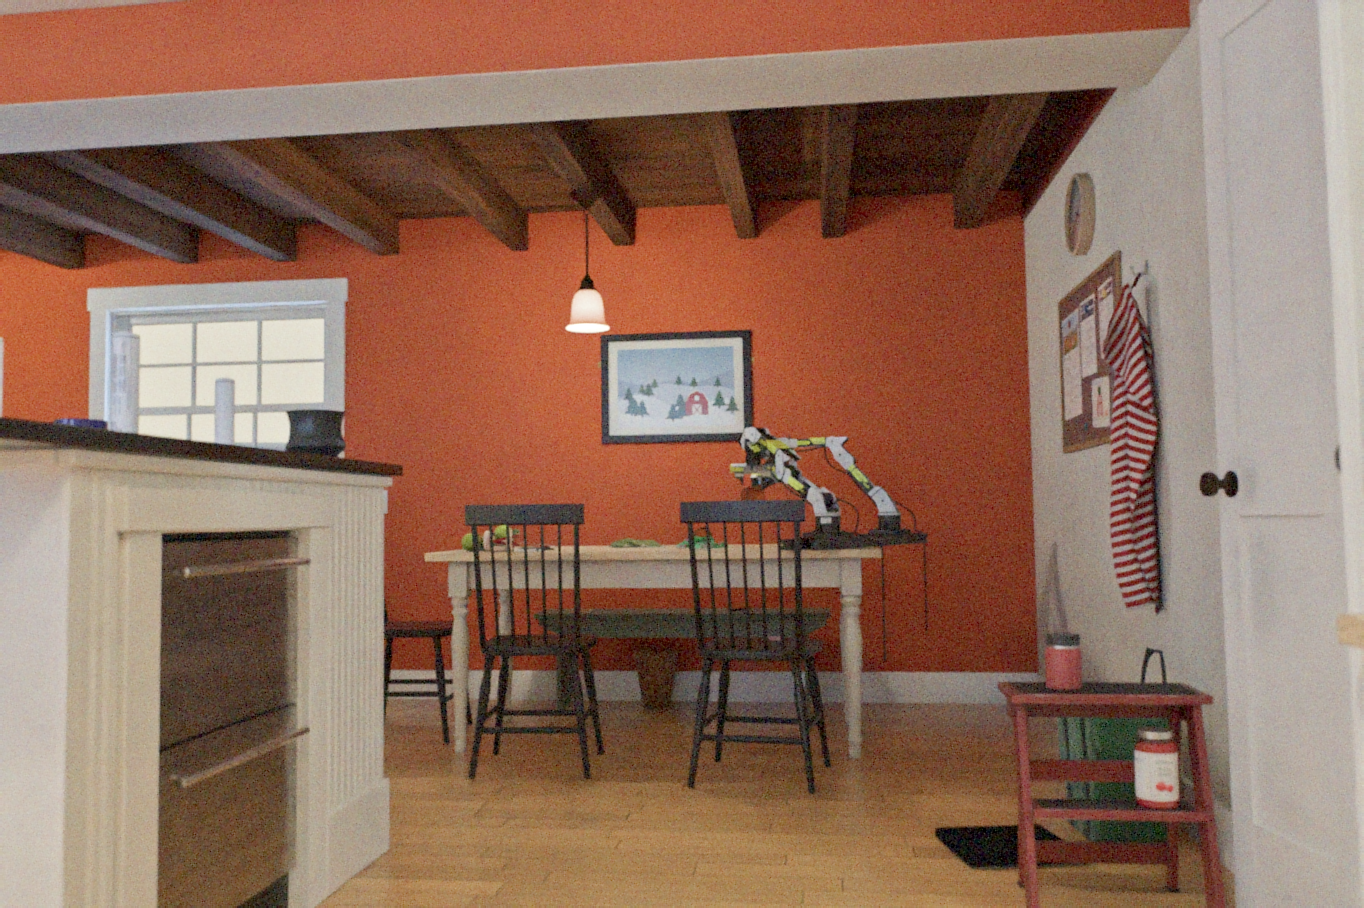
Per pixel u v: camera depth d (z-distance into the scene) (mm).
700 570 4232
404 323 5753
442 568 5654
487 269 5713
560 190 5301
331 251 5826
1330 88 1196
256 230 5423
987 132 4282
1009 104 3785
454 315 5721
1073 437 4411
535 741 4507
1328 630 2120
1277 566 2282
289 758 2554
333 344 5777
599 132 4510
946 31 3074
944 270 5418
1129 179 3595
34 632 1786
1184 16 2995
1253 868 2363
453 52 3253
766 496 5466
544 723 4901
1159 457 3342
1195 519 3036
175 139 3749
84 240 5998
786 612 5085
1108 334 3403
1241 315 2404
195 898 2161
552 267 5670
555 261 5669
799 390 5475
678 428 5529
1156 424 3294
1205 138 2524
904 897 2617
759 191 5360
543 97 3419
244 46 3338
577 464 5595
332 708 2750
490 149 4700
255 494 2352
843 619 4776
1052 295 4785
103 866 1867
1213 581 2908
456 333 5715
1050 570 4945
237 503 2278
